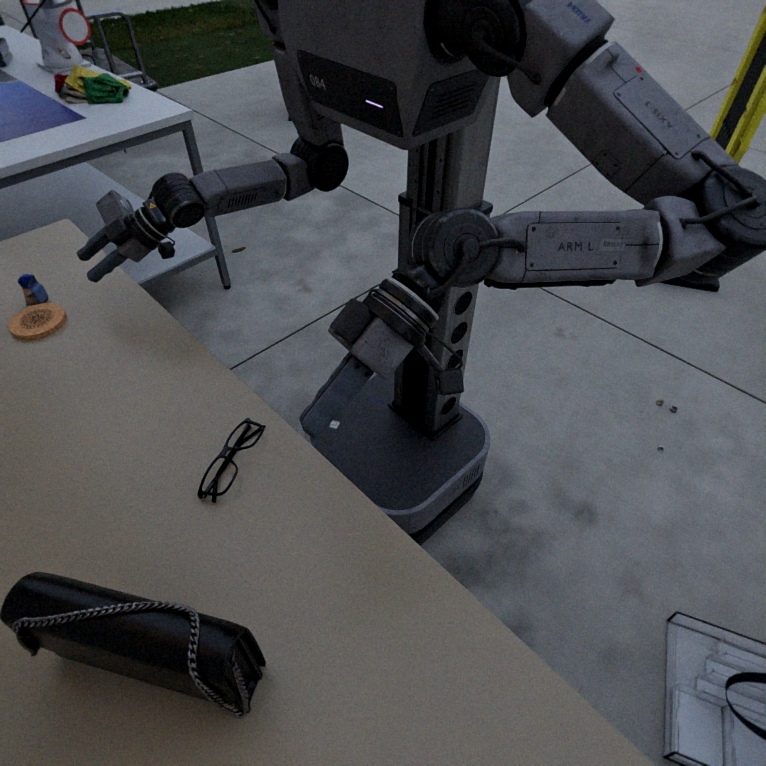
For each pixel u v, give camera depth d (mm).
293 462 768
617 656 1329
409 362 1376
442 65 678
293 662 583
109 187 2582
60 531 691
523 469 1718
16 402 846
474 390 1961
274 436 800
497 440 1800
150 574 651
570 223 489
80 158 1679
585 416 1875
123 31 5397
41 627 485
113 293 1047
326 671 577
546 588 1448
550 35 546
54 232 1205
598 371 2032
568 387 1973
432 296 463
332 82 781
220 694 484
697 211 534
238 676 497
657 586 1453
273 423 818
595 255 503
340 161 1073
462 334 1273
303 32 768
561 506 1624
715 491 1663
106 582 644
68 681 569
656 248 509
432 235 454
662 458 1750
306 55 786
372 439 1476
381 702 556
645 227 509
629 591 1443
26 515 707
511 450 1771
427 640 599
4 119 1781
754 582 1461
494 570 1483
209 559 665
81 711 550
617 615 1399
